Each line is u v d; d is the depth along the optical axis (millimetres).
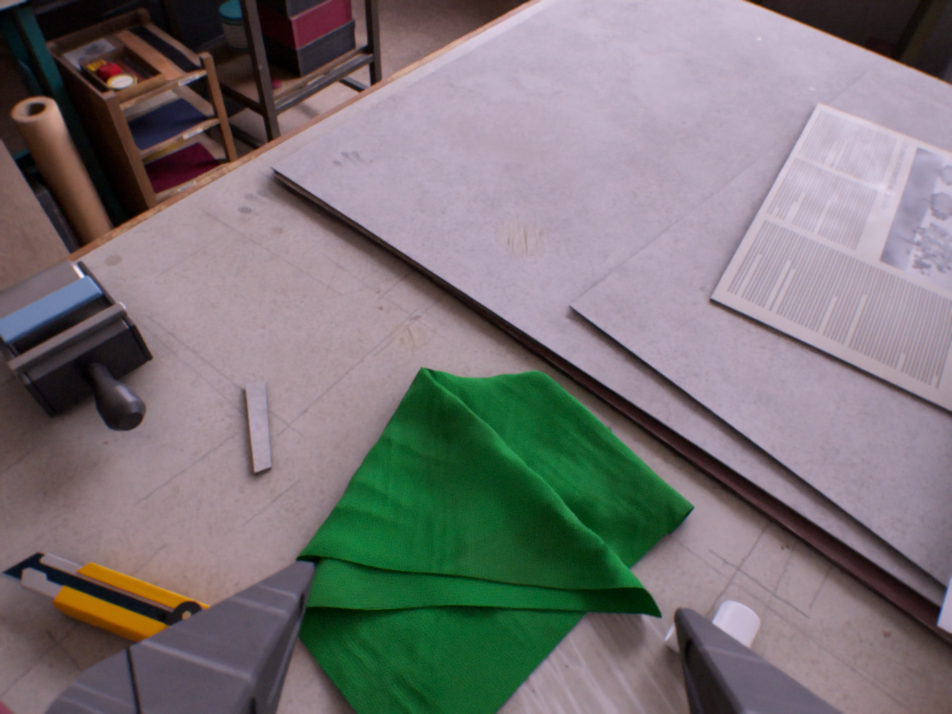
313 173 782
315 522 543
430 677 474
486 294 684
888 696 486
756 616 488
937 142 891
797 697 123
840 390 632
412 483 560
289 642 137
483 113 871
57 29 2040
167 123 1758
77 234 1756
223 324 658
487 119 864
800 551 551
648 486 561
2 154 1493
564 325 665
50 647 475
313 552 510
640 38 1012
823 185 806
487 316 673
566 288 695
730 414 607
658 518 548
